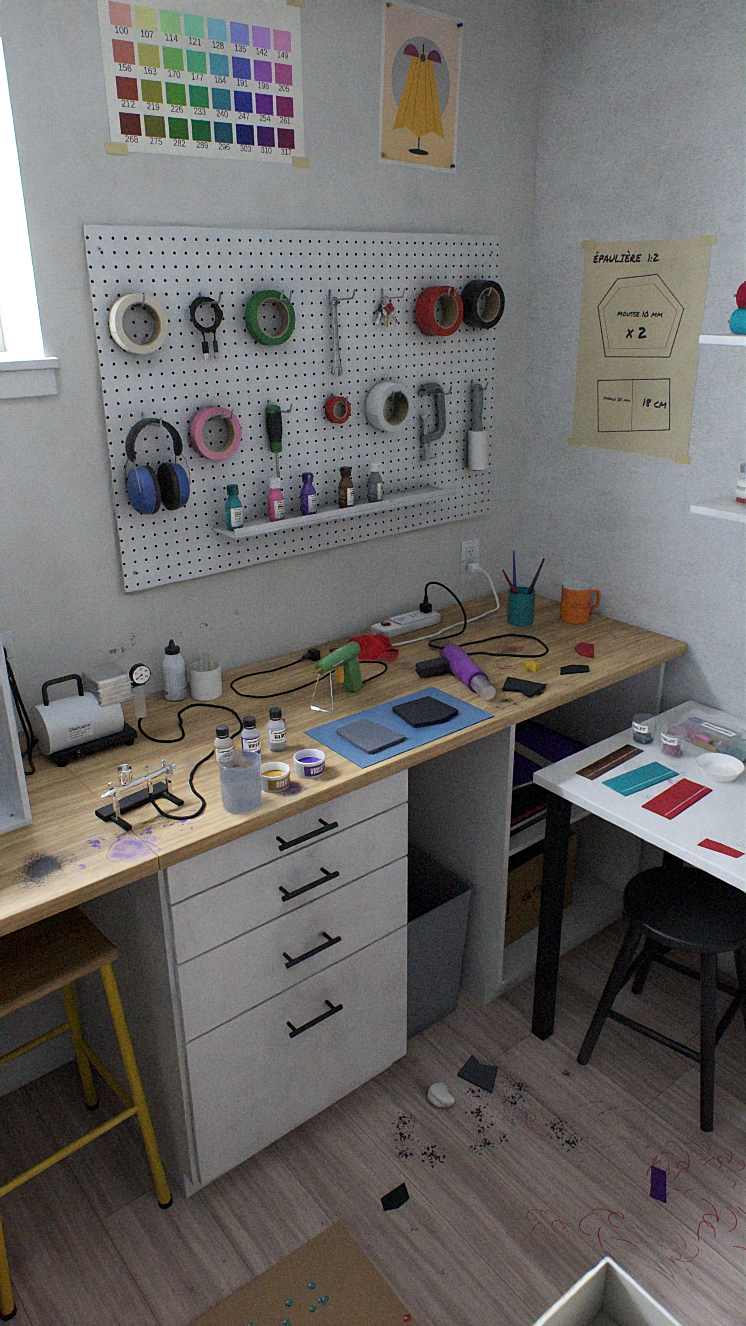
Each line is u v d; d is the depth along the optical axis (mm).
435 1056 2290
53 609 1939
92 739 1844
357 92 2037
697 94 2044
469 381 2456
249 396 2059
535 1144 2057
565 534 2638
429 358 2349
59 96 1671
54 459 1851
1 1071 2168
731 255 2071
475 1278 1784
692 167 2093
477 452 2483
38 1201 1940
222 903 1688
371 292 2183
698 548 2315
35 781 1759
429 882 2432
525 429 2660
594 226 2325
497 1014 2418
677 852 1810
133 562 1998
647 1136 2073
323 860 1821
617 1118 2118
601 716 2636
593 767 2089
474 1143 2060
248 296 1989
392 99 2095
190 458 2013
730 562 2255
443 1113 2135
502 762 2155
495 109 2284
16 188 1693
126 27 1707
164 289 1870
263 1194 1950
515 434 2653
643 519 2421
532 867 2492
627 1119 2115
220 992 1749
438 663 2191
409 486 2429
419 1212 1910
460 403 2458
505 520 2730
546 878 2172
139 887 1693
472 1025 2384
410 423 2370
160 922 1649
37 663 1951
